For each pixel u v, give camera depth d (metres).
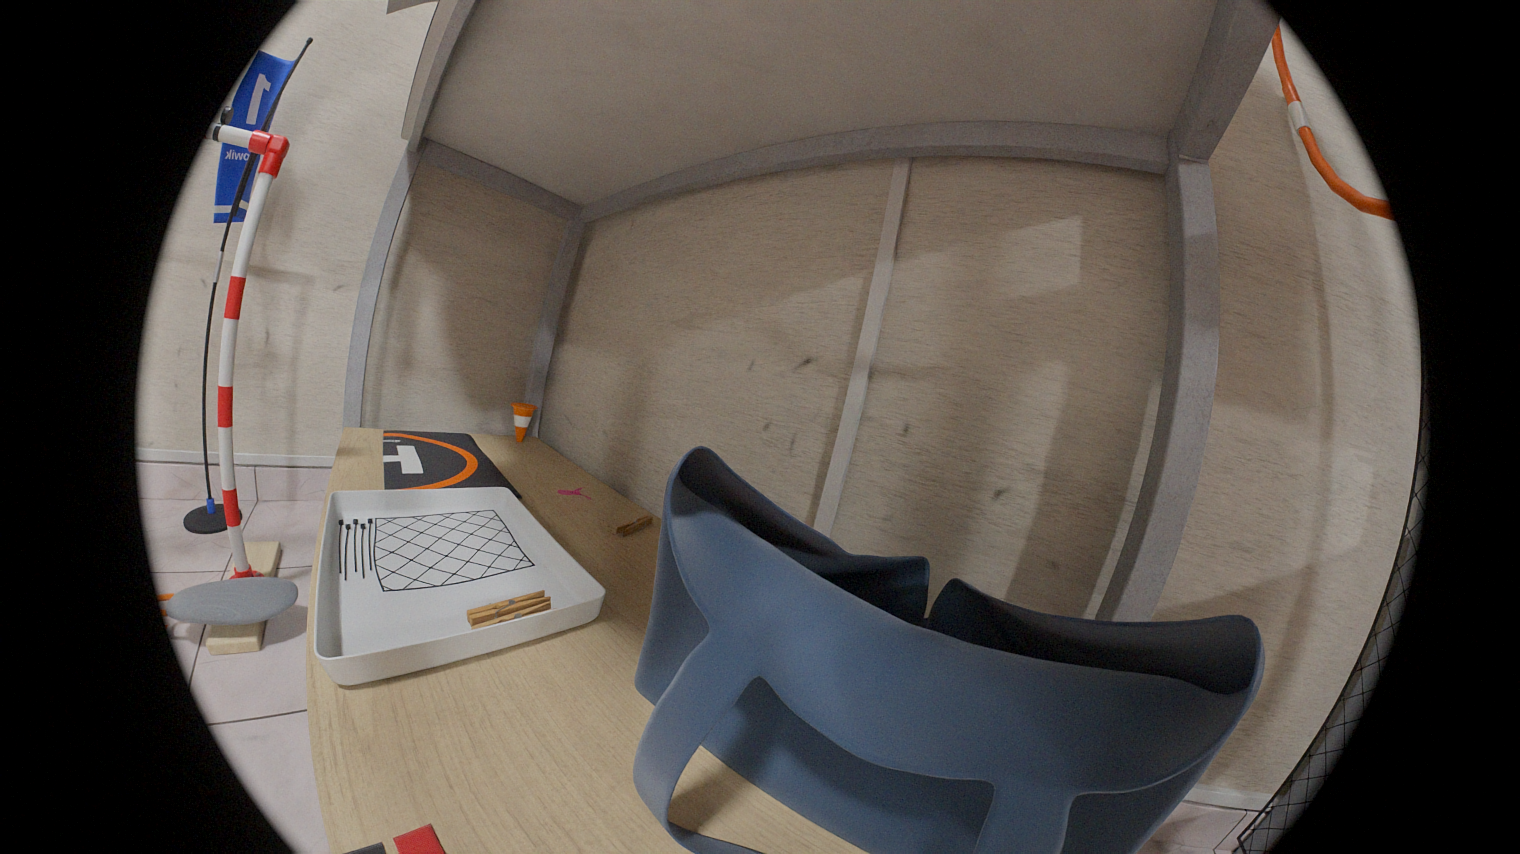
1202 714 0.057
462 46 0.232
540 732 0.152
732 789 0.154
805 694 0.118
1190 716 0.059
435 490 0.331
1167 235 0.243
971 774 0.078
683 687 0.114
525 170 0.575
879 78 0.291
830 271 0.452
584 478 0.624
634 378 0.648
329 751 0.067
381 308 0.494
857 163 0.436
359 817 0.052
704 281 0.568
